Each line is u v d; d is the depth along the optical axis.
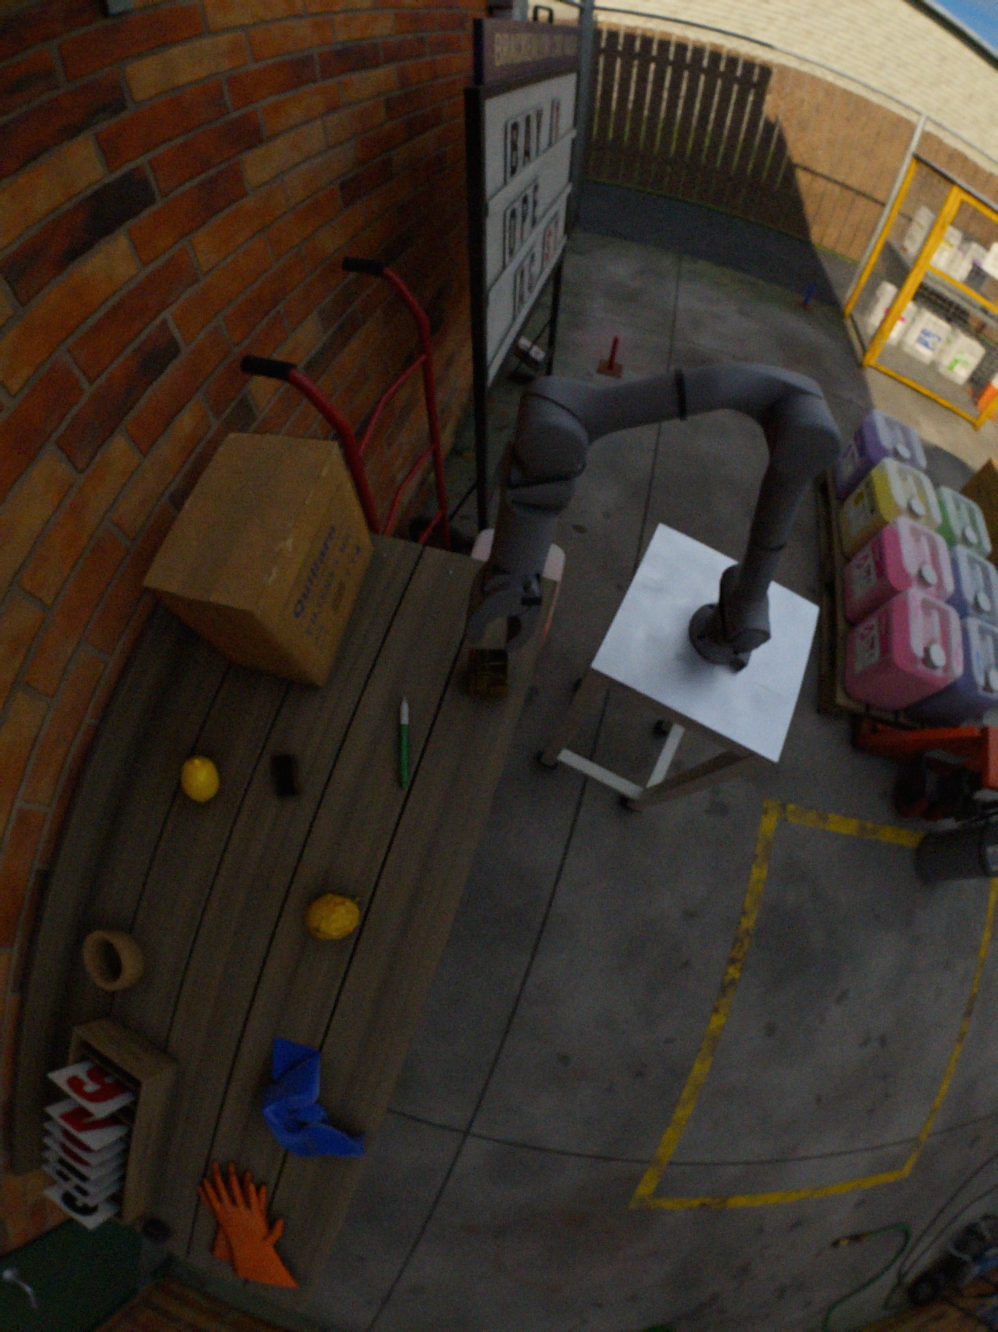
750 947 1.324
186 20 0.227
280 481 0.606
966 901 1.286
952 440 2.275
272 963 0.615
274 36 0.361
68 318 0.393
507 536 0.539
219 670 0.794
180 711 0.765
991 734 1.096
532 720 1.637
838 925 1.324
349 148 0.697
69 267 0.356
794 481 0.405
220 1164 0.458
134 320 0.492
